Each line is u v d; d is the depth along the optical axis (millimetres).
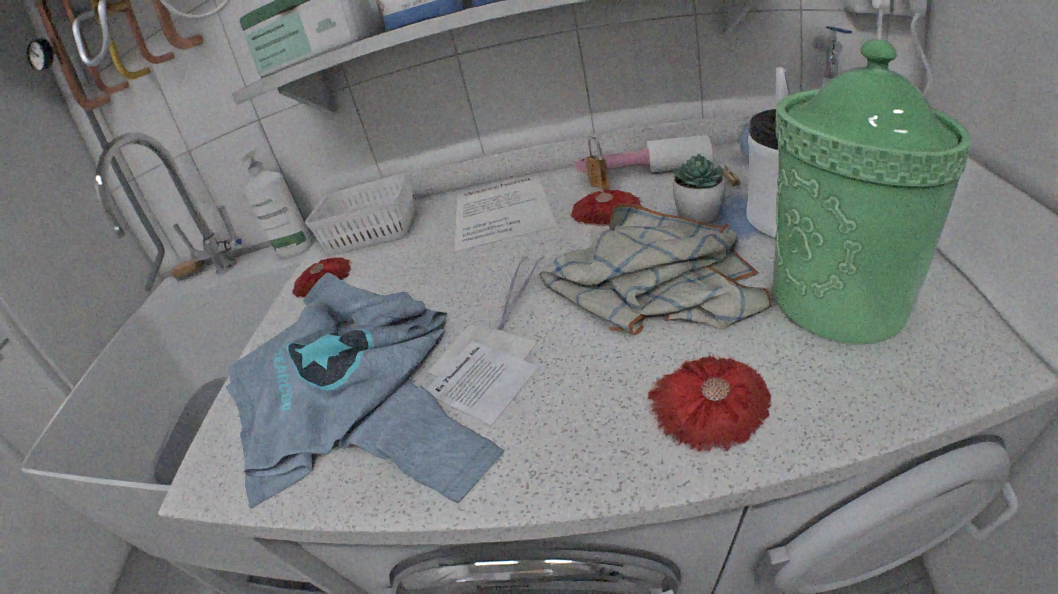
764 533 533
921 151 241
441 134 769
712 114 751
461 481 342
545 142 784
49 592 805
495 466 350
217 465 392
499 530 312
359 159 789
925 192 258
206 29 607
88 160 708
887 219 281
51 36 482
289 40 514
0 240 491
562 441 358
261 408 423
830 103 297
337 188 822
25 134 536
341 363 431
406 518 324
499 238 638
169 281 897
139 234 850
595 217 616
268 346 540
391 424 372
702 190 531
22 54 499
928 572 774
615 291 475
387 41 520
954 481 421
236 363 522
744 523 505
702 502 296
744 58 686
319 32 513
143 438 761
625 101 740
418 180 806
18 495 819
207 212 832
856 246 307
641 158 701
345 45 531
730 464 309
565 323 471
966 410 277
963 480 421
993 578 552
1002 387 278
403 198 702
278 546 504
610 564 500
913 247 289
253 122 726
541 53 688
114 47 534
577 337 451
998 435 452
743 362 371
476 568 489
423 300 555
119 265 798
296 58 531
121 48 592
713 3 631
